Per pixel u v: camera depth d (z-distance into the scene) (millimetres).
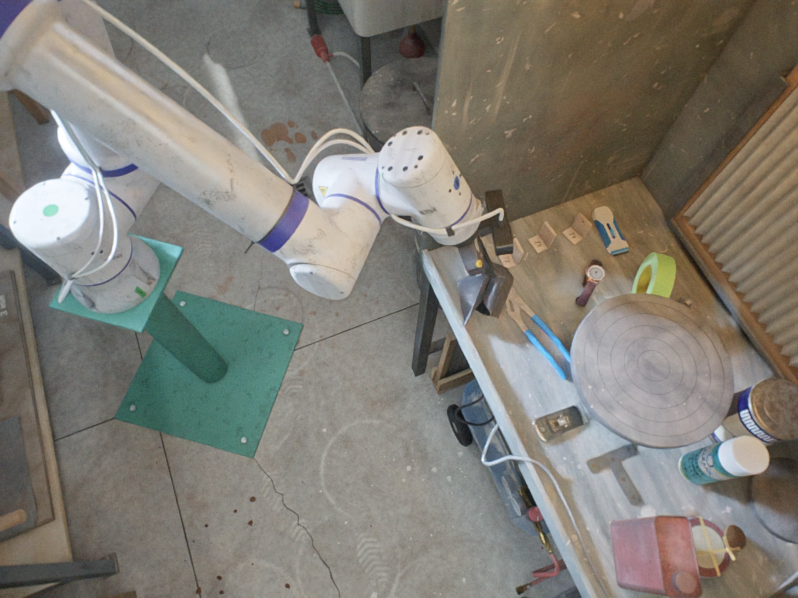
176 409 1978
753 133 985
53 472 1649
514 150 1028
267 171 783
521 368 1155
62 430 1949
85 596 1750
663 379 1025
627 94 1016
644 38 890
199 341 1750
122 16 2750
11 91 2293
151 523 1839
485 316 1199
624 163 1267
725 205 1114
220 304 2144
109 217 1131
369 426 1989
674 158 1224
